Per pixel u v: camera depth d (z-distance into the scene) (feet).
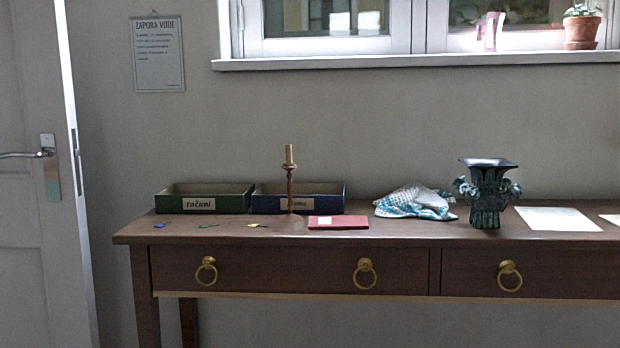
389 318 5.214
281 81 4.882
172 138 5.087
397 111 4.829
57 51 4.340
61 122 4.453
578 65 4.605
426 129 4.834
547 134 4.736
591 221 4.090
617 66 4.572
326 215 4.434
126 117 5.093
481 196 3.892
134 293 4.193
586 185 4.786
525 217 4.238
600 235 3.745
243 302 5.336
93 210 5.309
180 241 3.973
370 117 4.863
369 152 4.925
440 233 3.874
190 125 5.046
